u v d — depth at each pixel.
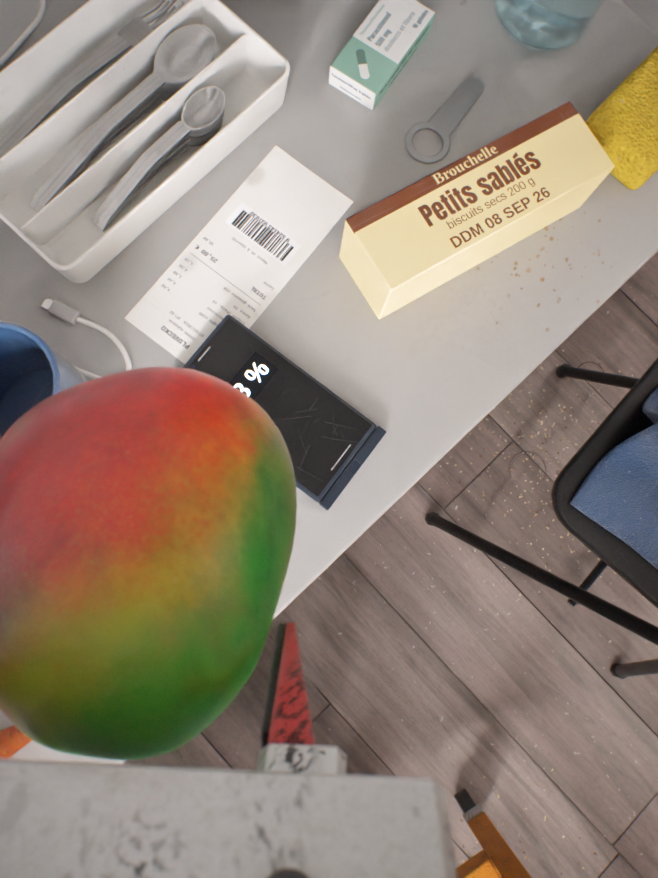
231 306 0.475
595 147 0.454
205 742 1.092
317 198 0.495
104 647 0.103
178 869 0.065
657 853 1.112
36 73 0.471
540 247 0.501
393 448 0.466
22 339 0.387
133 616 0.104
